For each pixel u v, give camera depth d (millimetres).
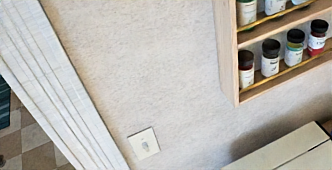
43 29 470
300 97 962
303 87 931
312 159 839
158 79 669
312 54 758
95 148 706
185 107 766
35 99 556
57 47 501
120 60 597
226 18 552
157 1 545
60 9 483
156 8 553
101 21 527
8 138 2590
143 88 669
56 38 491
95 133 678
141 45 594
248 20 584
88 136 670
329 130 1084
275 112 958
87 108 614
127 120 714
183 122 802
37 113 571
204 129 860
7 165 2374
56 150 2395
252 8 567
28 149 2456
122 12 532
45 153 2393
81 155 707
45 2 465
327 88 1000
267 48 678
